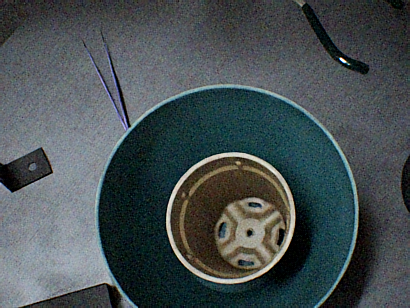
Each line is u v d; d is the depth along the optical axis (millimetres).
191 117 634
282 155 657
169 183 672
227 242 679
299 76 727
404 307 663
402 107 712
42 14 763
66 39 754
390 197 690
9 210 711
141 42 747
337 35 736
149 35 749
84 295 659
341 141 707
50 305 658
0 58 754
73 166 718
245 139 660
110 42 750
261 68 732
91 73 742
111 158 590
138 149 624
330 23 740
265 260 667
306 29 740
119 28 753
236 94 609
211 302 657
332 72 726
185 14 752
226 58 737
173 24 750
